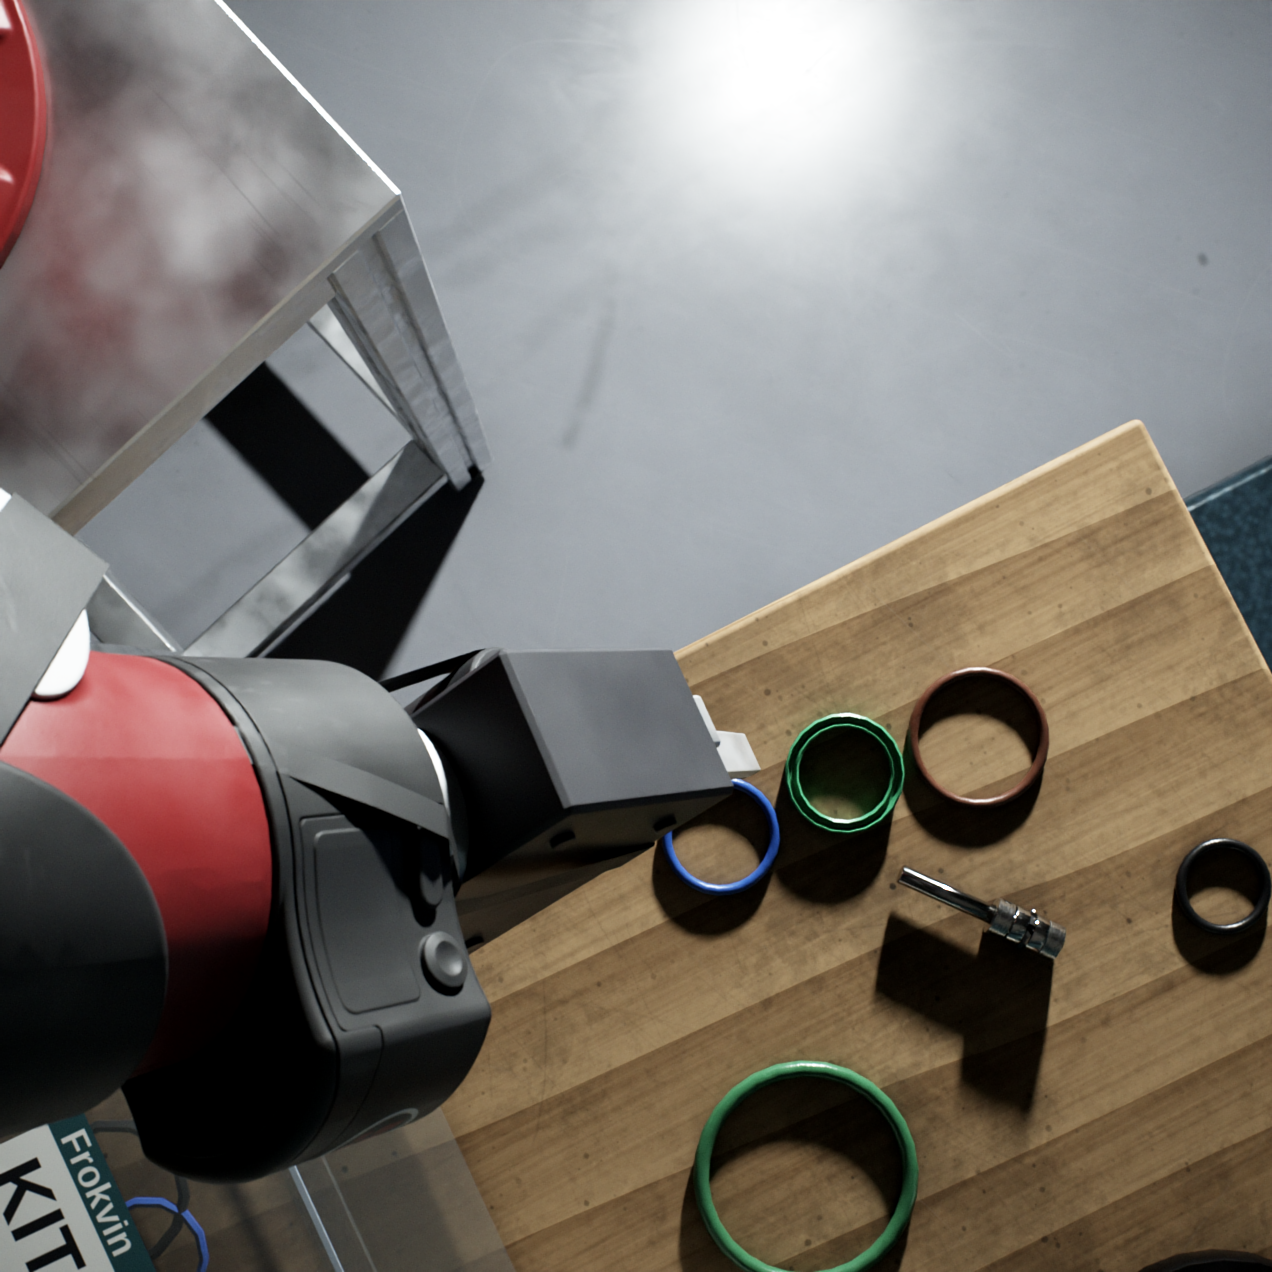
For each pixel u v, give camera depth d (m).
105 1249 0.584
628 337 1.518
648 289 1.520
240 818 0.347
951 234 1.529
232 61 0.700
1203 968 0.611
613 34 1.526
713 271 1.522
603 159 1.522
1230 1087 0.610
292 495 1.505
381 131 1.517
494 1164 0.602
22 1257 0.583
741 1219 0.604
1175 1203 0.609
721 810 0.608
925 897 0.609
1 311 0.695
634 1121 0.604
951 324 1.526
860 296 1.525
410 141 1.518
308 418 1.508
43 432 0.694
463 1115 0.603
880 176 1.529
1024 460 1.525
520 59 1.523
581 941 0.606
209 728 0.352
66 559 0.342
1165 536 0.616
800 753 0.604
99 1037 0.320
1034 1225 0.607
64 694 0.326
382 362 0.909
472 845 0.420
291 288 0.698
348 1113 0.361
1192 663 0.615
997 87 1.534
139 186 0.698
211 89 0.700
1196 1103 0.610
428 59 1.520
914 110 1.531
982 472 1.523
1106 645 0.614
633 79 1.525
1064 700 0.613
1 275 0.695
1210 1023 0.611
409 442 1.372
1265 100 1.540
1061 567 0.614
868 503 1.519
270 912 0.354
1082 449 0.616
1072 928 0.611
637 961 0.606
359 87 1.518
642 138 1.524
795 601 0.611
